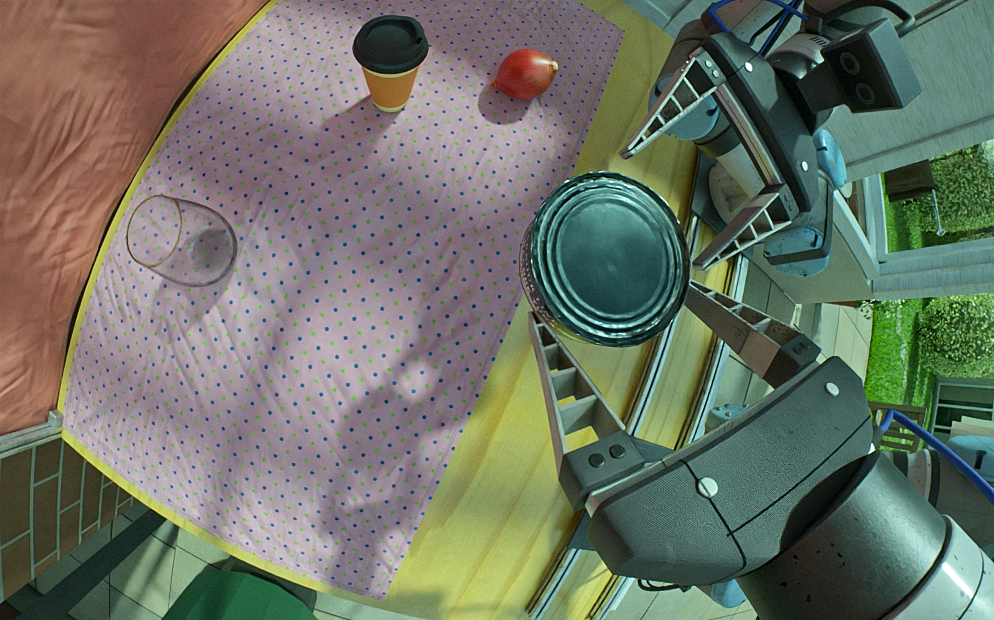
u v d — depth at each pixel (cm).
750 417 8.3
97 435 26.3
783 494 6.0
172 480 29.1
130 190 30.1
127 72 21.8
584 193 15.2
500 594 38.0
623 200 15.4
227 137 33.9
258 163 34.9
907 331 309.9
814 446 6.7
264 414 33.3
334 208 36.9
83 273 26.8
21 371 18.2
